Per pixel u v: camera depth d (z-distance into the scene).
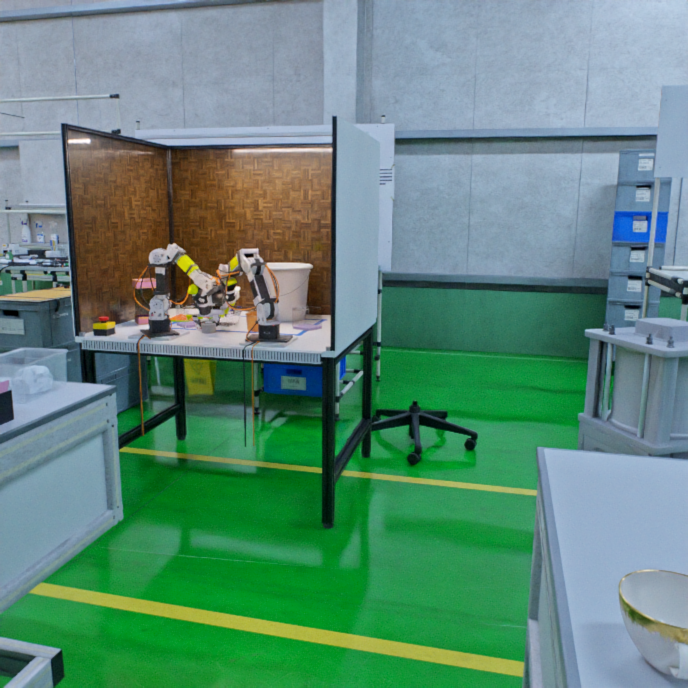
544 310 6.128
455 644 1.999
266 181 3.433
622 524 0.896
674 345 2.341
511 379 5.274
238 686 1.810
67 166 2.679
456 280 6.233
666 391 2.296
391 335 6.527
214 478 3.239
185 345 2.676
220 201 3.511
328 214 3.392
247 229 3.506
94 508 1.488
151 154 3.362
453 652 1.961
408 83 6.155
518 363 5.852
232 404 4.501
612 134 5.675
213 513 2.860
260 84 6.493
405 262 6.478
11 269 4.542
